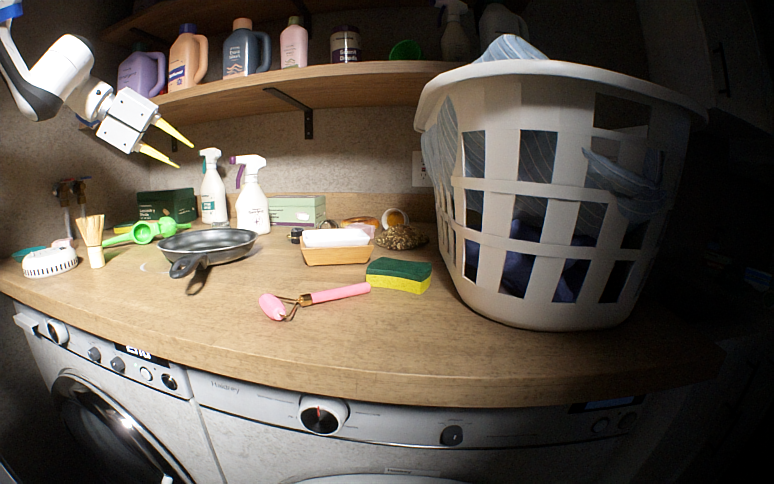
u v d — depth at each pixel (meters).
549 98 0.198
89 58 0.400
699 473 0.319
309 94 0.757
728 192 0.573
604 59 0.665
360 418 0.351
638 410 0.253
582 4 0.628
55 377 0.602
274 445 0.413
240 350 0.278
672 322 0.236
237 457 0.448
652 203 0.192
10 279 0.428
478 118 0.251
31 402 0.616
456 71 0.229
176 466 0.499
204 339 0.295
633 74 0.640
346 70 0.584
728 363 0.269
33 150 0.652
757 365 0.205
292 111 0.985
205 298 0.398
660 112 0.162
